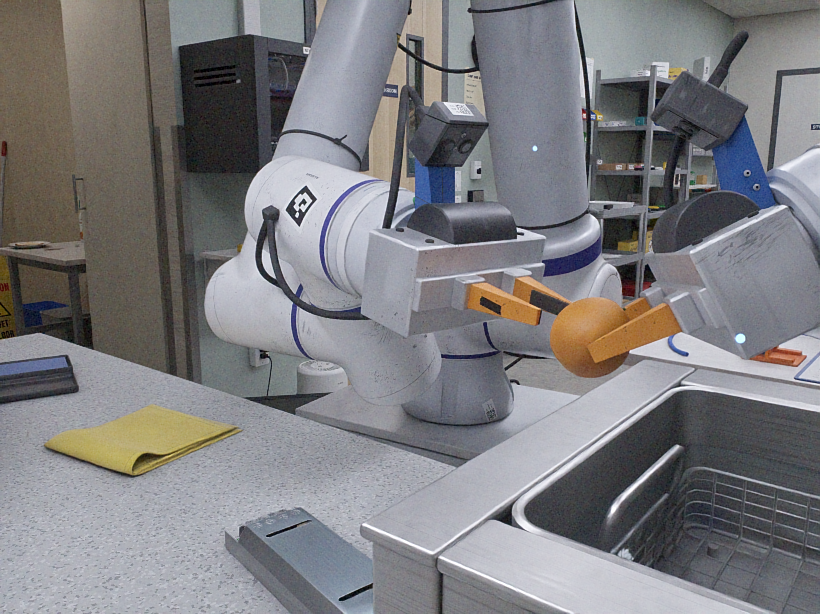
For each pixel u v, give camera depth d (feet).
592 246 3.327
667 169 1.496
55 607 1.537
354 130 2.616
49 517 1.924
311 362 9.800
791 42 24.099
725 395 0.869
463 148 1.678
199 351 9.147
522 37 2.852
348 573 1.507
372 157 11.213
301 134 2.556
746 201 1.266
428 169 1.681
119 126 9.346
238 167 8.056
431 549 0.516
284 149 2.569
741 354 1.183
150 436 2.441
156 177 9.108
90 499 2.026
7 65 14.659
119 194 9.610
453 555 0.508
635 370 0.956
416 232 1.626
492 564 0.497
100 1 9.163
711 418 0.884
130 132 9.204
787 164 1.323
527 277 1.663
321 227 1.843
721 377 0.925
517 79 2.941
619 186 19.059
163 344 9.504
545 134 3.038
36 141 14.387
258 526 1.702
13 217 15.620
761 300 1.169
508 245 1.677
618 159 18.787
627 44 18.329
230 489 2.085
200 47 8.148
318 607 1.428
